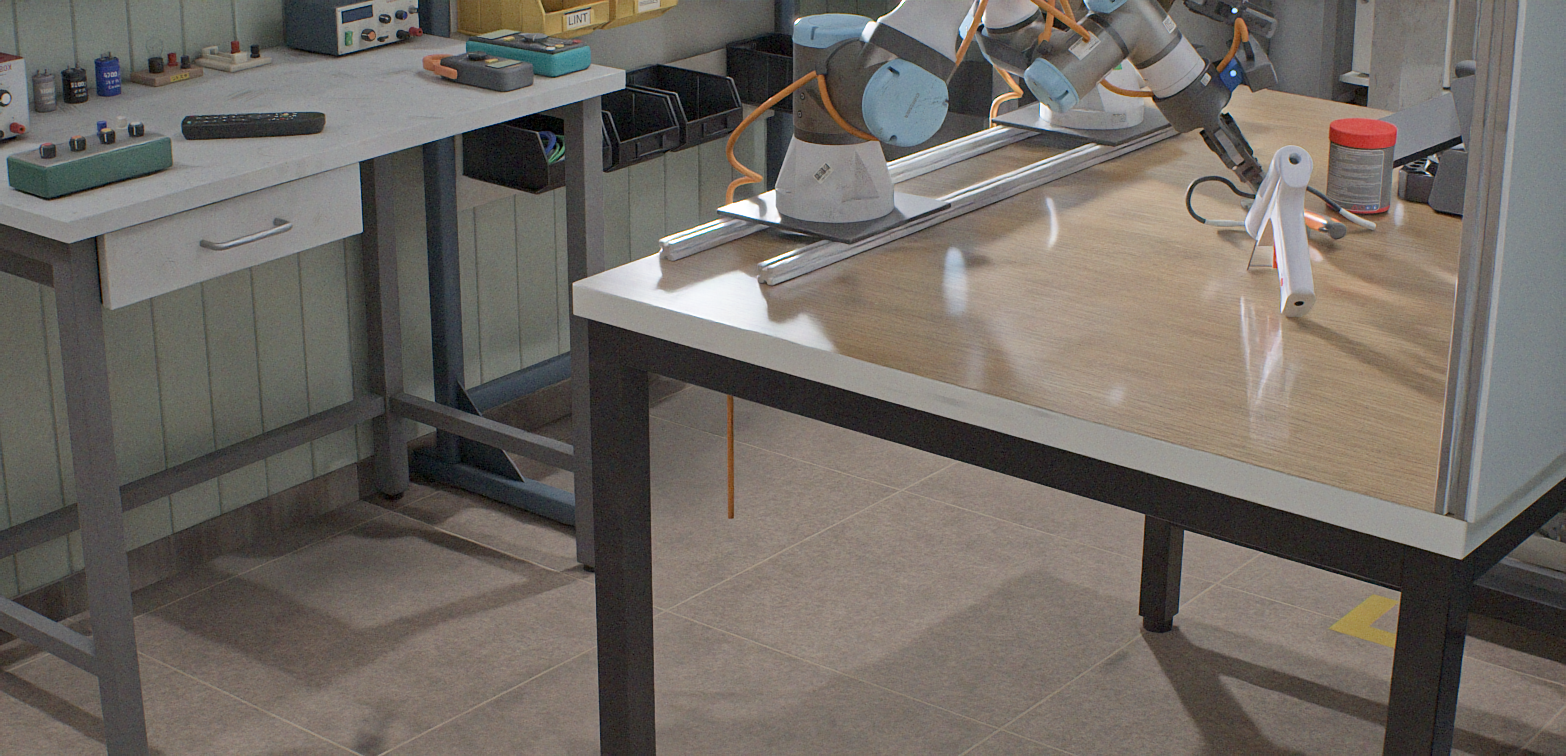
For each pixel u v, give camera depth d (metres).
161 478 3.656
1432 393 2.171
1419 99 4.459
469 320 4.190
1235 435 2.076
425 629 3.601
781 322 2.357
